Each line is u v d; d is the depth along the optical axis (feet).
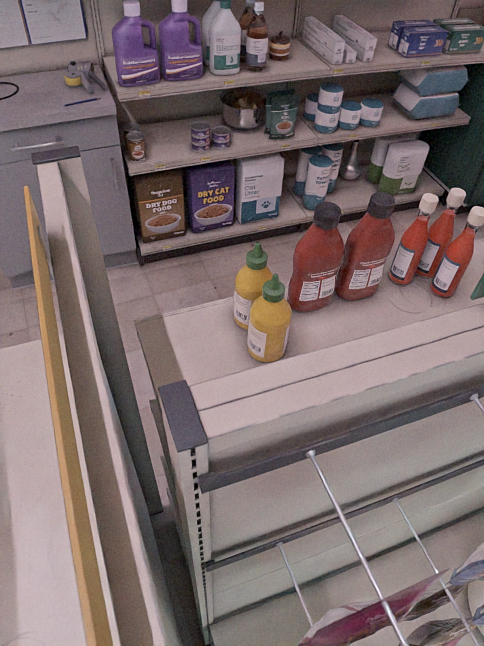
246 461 1.551
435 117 8.219
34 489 2.381
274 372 1.462
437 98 7.885
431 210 2.642
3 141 5.907
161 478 5.958
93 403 1.368
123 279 8.146
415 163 8.736
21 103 5.929
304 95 8.278
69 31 6.276
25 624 1.999
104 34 6.515
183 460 1.327
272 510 2.040
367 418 1.641
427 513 3.414
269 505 1.975
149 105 7.484
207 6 6.701
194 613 5.012
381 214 2.484
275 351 2.540
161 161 6.946
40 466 2.460
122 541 1.131
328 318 2.840
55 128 6.022
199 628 4.922
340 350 1.525
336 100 7.260
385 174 8.883
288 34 7.392
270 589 3.476
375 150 8.970
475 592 3.384
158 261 8.461
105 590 2.103
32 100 5.987
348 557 3.612
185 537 2.276
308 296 2.750
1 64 6.334
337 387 1.436
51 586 2.101
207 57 6.498
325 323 2.815
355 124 7.716
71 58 6.594
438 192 9.381
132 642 0.998
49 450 2.519
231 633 3.544
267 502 1.936
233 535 2.118
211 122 7.743
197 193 7.632
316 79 8.128
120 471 1.242
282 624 3.595
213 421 1.347
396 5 7.607
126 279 8.148
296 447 1.610
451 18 7.427
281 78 6.621
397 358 1.514
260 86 7.883
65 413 1.209
